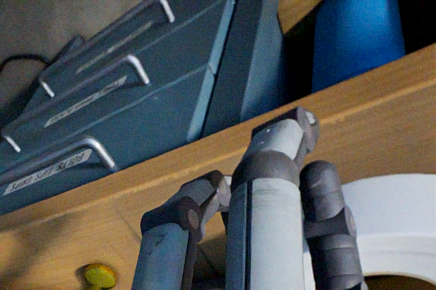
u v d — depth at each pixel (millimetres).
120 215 355
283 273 92
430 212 234
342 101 240
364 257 251
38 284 512
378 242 238
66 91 538
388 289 329
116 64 488
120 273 438
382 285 334
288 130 121
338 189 158
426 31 691
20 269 490
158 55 533
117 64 488
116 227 371
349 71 516
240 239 101
